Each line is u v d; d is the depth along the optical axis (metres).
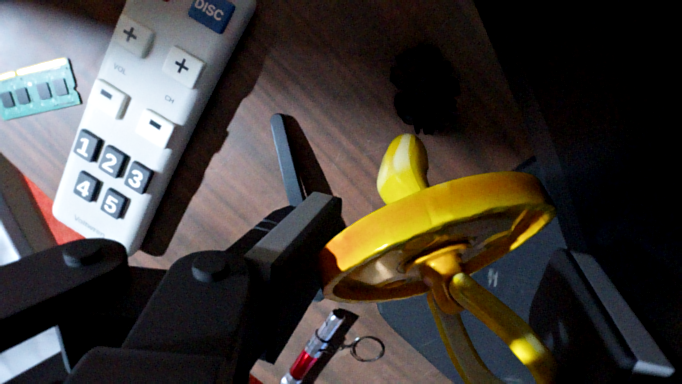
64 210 0.225
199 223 0.243
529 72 0.113
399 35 0.197
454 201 0.053
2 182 0.320
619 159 0.085
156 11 0.182
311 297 0.081
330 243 0.063
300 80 0.209
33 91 0.221
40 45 0.213
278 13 0.198
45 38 0.211
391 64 0.202
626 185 0.087
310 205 0.080
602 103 0.081
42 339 0.350
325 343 0.250
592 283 0.062
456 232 0.064
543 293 0.079
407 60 0.191
